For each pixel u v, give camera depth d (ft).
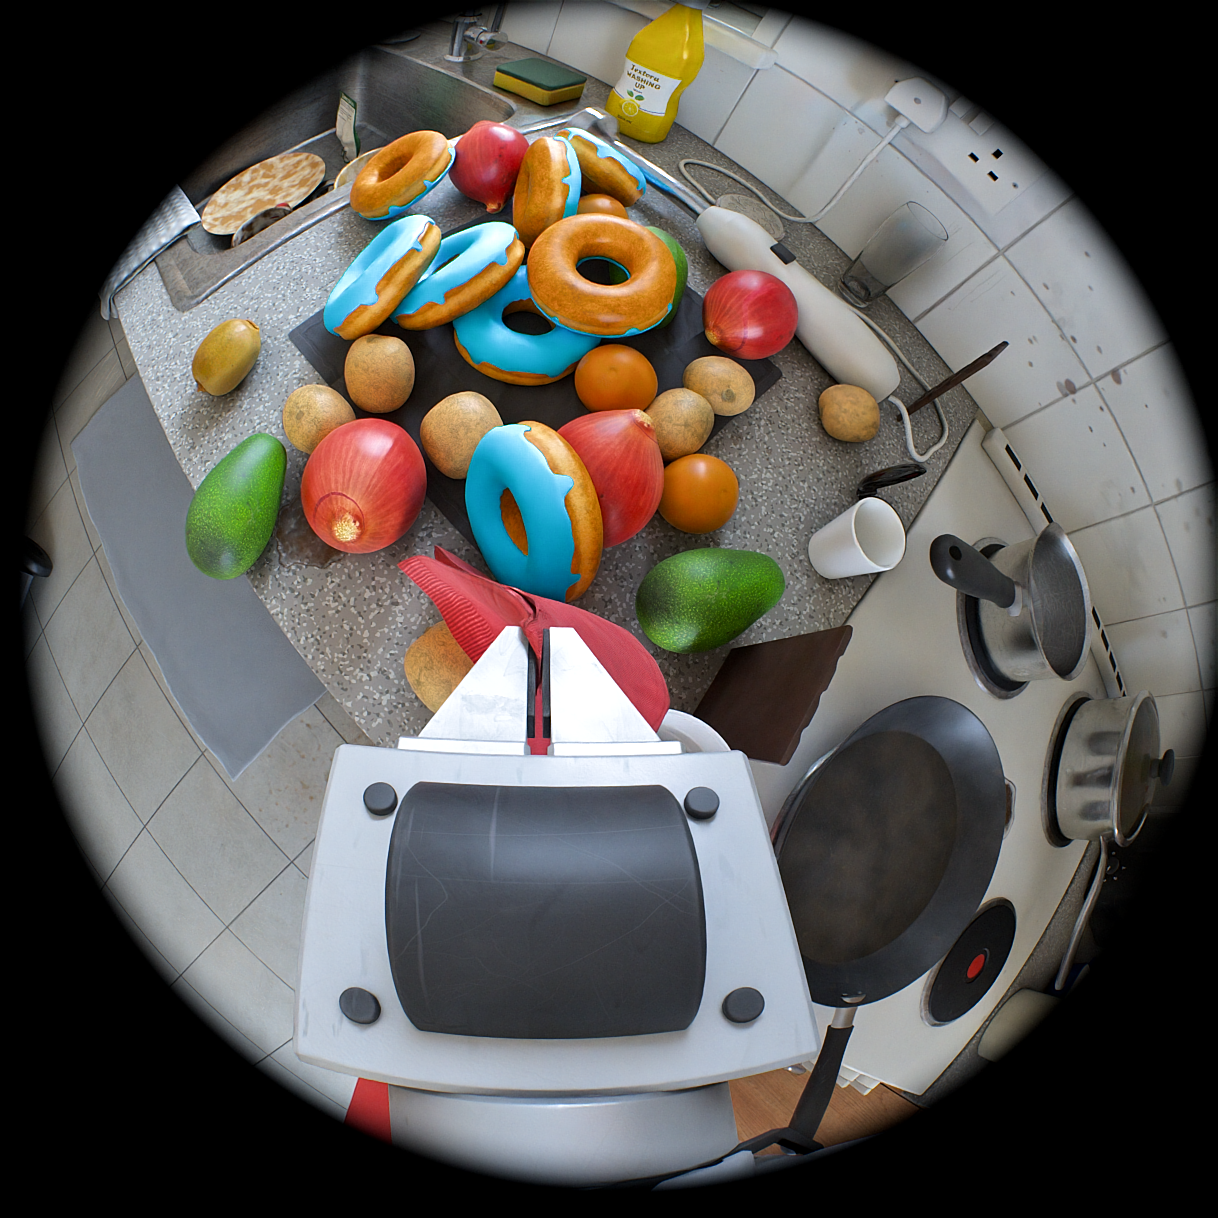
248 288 0.972
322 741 3.431
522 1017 0.165
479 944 0.168
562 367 1.049
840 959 1.043
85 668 2.804
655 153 1.413
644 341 1.216
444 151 0.955
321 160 1.602
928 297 1.426
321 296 1.026
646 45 0.995
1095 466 1.289
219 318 0.940
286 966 2.899
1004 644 1.251
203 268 0.930
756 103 1.228
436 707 0.858
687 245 1.335
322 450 0.771
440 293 0.884
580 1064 0.166
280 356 0.977
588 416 0.913
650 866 0.198
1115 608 1.511
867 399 1.213
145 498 3.223
